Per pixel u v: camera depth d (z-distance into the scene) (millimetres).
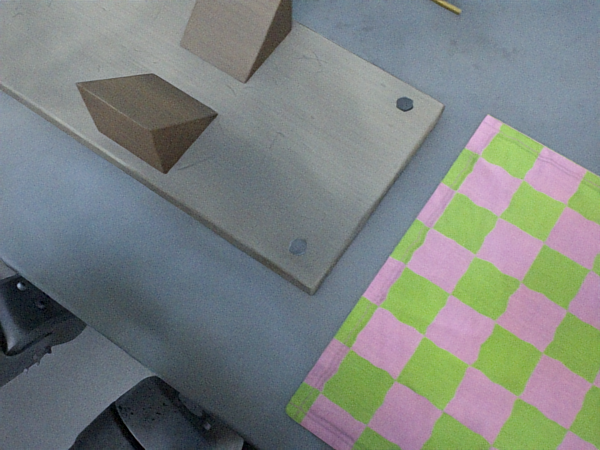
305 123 409
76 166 414
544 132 427
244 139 405
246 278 387
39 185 408
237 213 386
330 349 371
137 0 444
